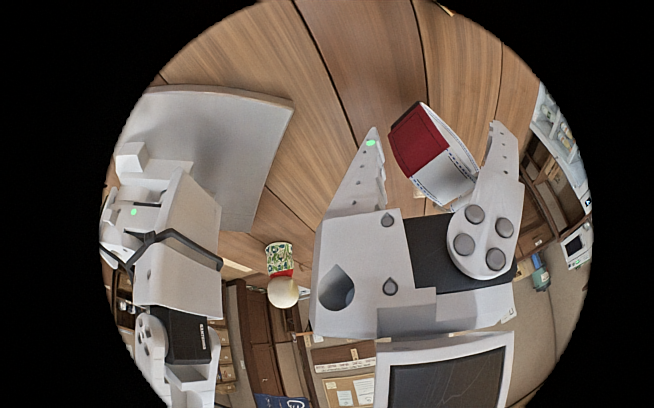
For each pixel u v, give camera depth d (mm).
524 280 1436
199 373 73
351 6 57
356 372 1643
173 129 85
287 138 144
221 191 154
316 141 154
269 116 108
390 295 52
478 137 172
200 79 74
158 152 92
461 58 90
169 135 86
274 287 259
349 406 1489
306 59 89
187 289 73
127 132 58
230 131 108
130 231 73
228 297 2417
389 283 53
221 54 65
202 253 90
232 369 1851
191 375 65
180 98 69
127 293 1051
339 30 74
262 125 113
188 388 55
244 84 92
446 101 131
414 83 116
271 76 94
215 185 146
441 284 51
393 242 58
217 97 82
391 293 52
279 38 70
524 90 102
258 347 2629
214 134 105
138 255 58
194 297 76
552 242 1158
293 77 99
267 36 66
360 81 112
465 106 135
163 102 63
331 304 66
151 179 89
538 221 1238
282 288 258
